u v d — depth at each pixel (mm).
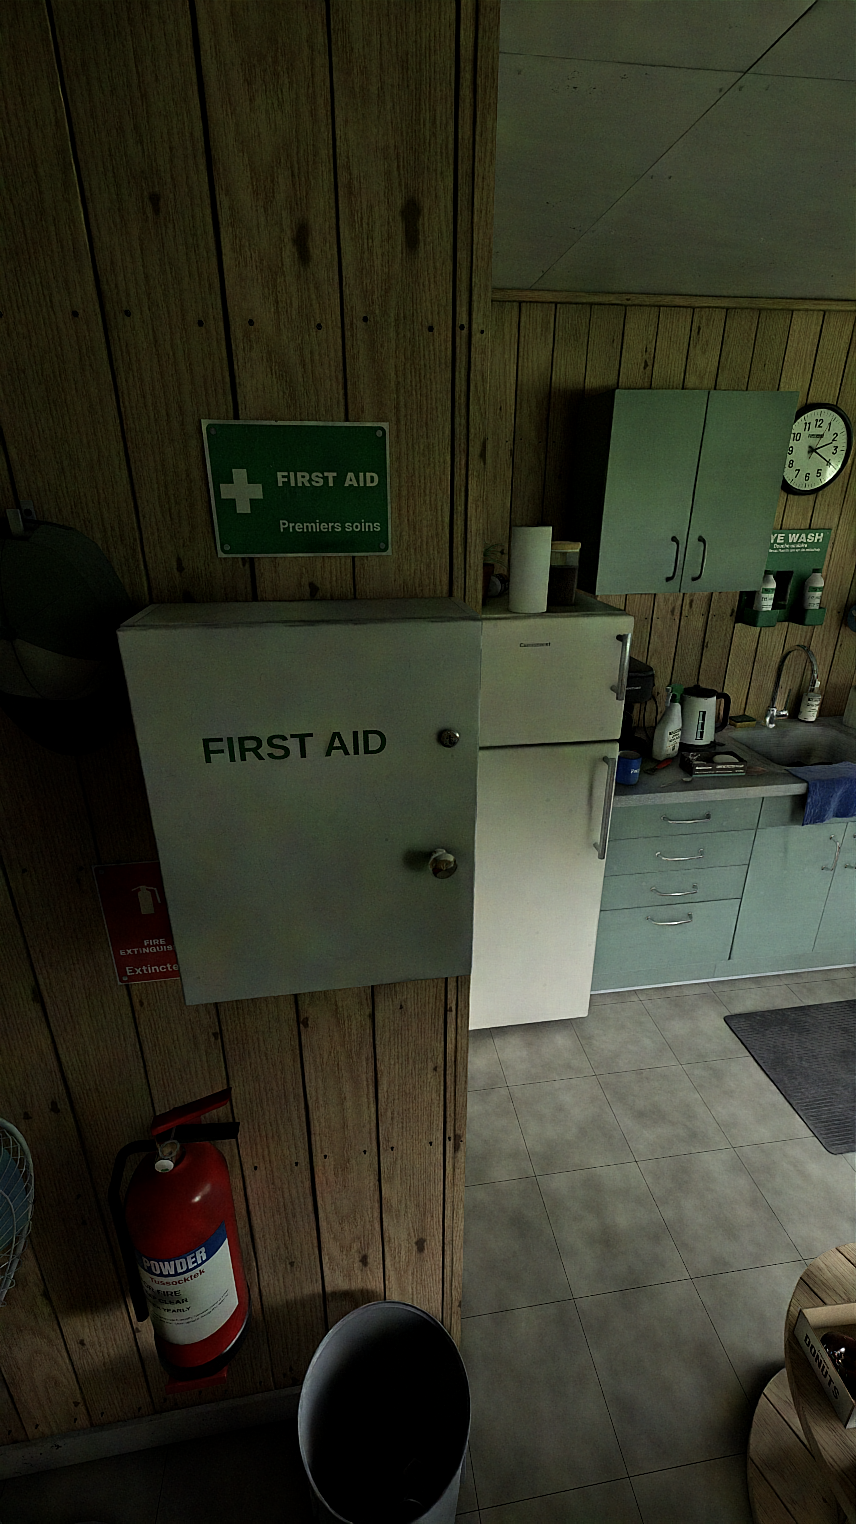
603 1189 1841
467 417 733
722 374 2251
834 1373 1083
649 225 1571
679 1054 2277
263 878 742
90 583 680
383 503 751
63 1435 1310
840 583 2611
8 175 603
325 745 692
